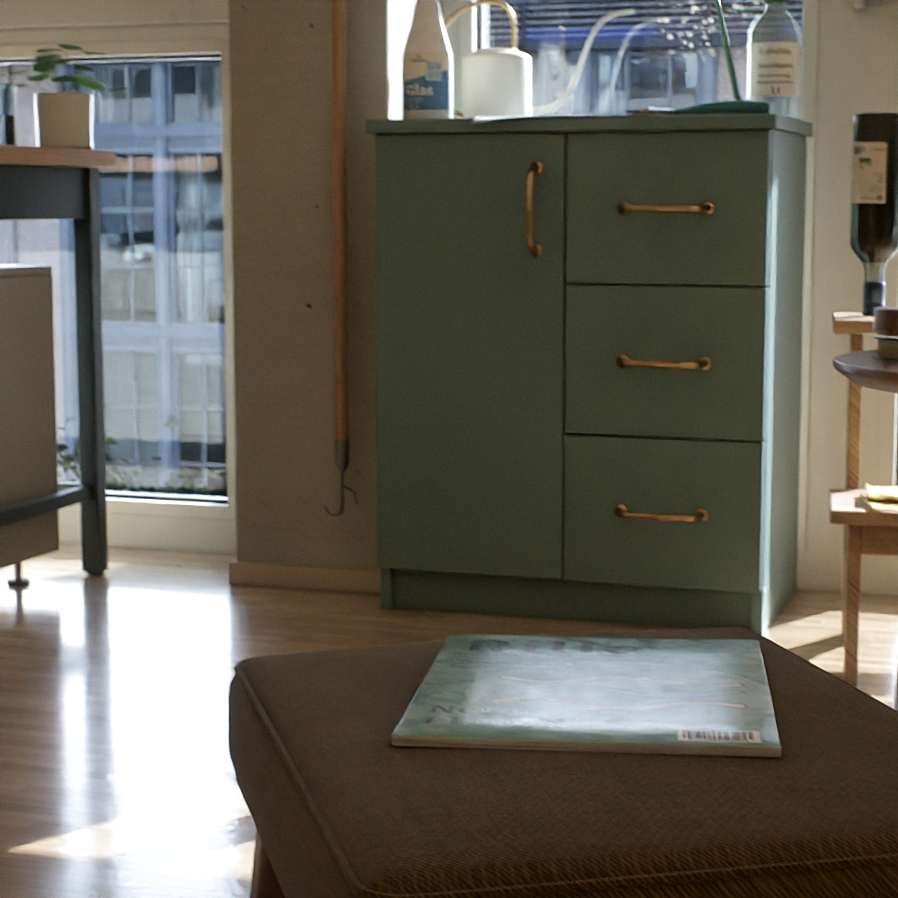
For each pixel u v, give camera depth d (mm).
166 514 3762
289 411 3360
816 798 1000
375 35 3227
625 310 3009
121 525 3799
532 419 3079
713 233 2951
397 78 3272
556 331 3049
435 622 3117
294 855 1023
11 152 3120
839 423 3328
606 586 3107
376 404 3163
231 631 3052
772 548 3082
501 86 3248
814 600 3287
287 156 3303
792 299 3174
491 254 3068
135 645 2957
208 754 2376
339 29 3203
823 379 3327
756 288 2941
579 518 3074
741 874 925
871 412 3308
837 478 3340
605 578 3073
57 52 3716
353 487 3338
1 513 3193
